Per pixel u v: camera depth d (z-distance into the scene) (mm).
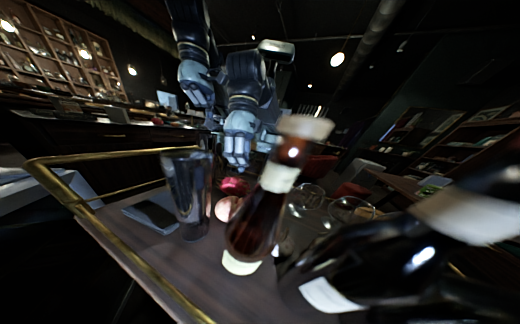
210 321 118
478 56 1789
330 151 3307
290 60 613
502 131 1597
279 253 209
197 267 188
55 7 2620
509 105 1662
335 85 4231
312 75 3837
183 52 224
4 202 199
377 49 2371
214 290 166
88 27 3025
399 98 2295
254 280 185
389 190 2438
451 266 233
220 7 2100
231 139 210
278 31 2380
